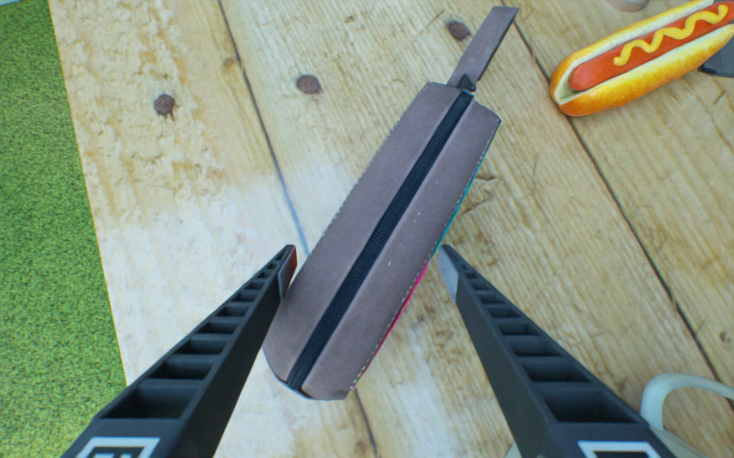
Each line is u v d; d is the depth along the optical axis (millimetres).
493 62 288
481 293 117
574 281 245
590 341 236
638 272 248
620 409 71
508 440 220
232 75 278
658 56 248
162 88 274
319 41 288
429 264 246
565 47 293
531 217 256
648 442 63
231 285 238
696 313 242
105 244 243
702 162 271
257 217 250
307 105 273
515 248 250
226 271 241
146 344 228
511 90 282
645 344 236
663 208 261
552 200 260
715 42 248
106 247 242
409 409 223
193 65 279
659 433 185
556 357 85
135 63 278
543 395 76
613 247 252
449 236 251
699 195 264
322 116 271
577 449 61
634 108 281
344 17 295
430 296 240
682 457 164
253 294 118
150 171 257
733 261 252
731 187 266
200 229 247
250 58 282
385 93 278
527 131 273
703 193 264
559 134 273
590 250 251
